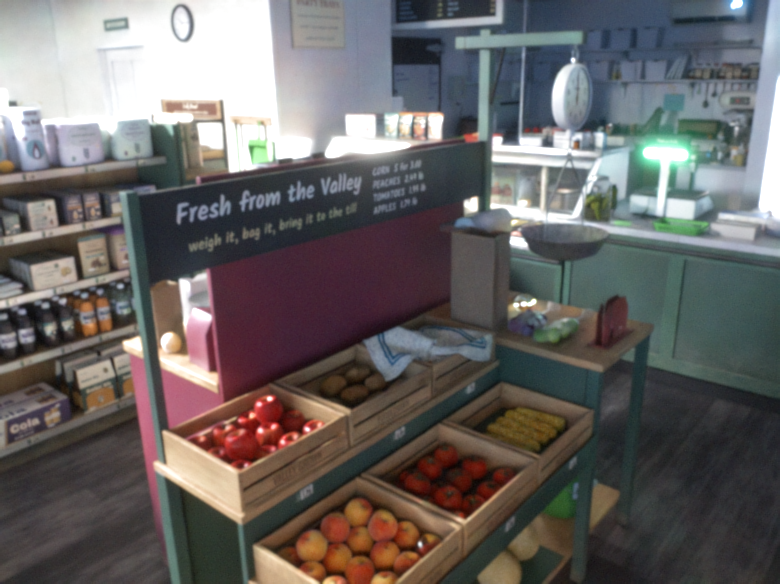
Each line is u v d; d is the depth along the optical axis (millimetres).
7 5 6954
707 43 8431
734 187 5979
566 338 2340
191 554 1929
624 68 8906
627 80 8931
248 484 1569
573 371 2197
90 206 3304
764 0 7919
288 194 1925
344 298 2280
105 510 2853
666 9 8637
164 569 2504
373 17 6020
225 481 1579
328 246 2173
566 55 9499
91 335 3423
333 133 5913
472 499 1783
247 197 1815
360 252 2299
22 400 3285
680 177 6257
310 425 1806
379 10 6062
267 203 1872
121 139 3384
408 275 2534
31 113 3024
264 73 5355
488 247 2304
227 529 2019
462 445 2054
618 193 4567
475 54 9039
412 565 1546
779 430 3380
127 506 2878
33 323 3340
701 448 3236
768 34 5485
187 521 1895
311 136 5721
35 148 3067
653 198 3983
